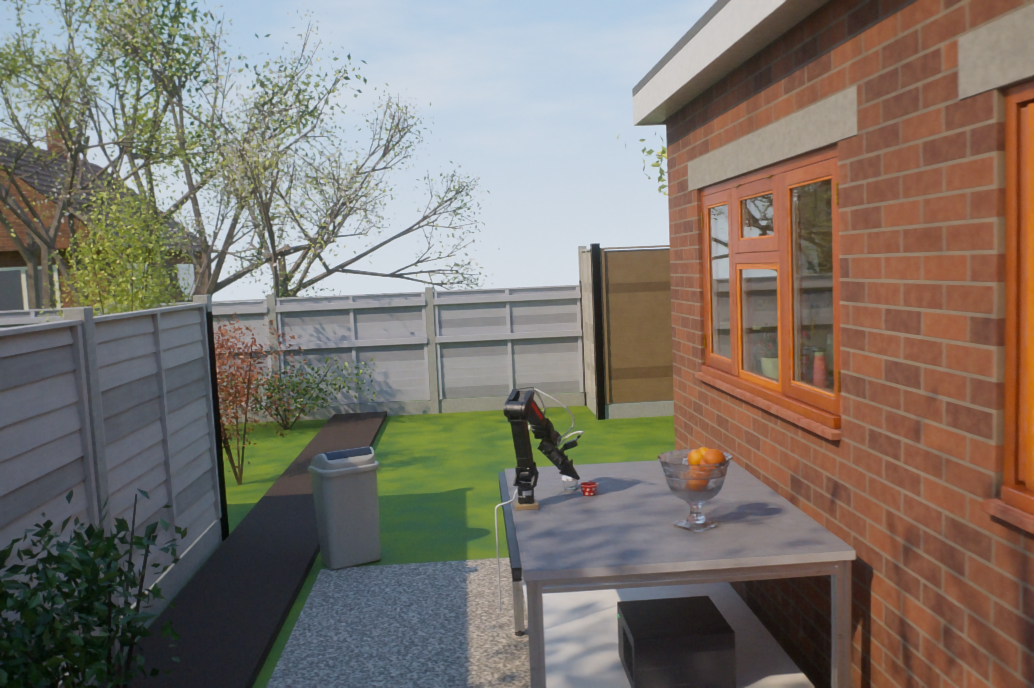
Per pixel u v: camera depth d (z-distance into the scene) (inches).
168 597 182.34
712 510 126.22
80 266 342.08
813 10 117.75
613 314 374.41
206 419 218.52
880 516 106.34
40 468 131.35
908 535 99.59
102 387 155.65
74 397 144.16
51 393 136.44
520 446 130.38
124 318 168.71
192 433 206.31
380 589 185.29
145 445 175.21
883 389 104.11
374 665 149.25
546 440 138.01
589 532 118.47
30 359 130.40
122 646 123.80
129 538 165.09
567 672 123.34
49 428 135.06
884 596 106.14
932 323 92.35
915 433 97.01
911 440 97.98
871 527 108.90
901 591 101.78
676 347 205.70
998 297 80.89
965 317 86.11
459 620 167.14
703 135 174.52
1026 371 78.50
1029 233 77.03
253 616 167.72
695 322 187.75
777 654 125.84
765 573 106.56
